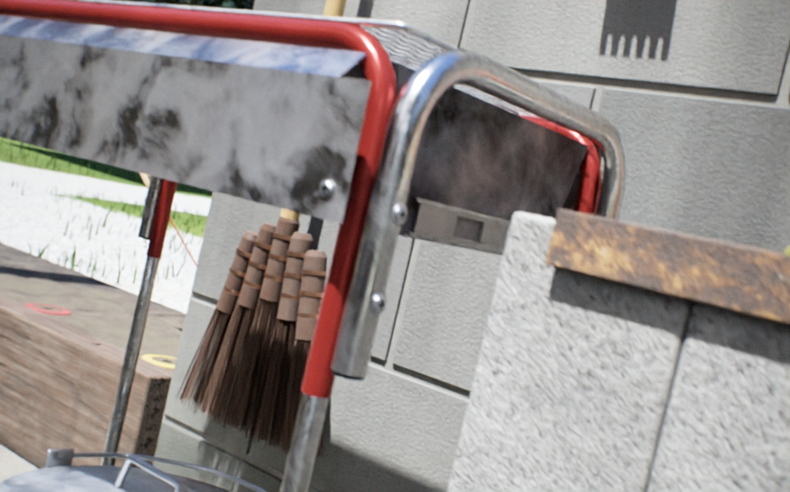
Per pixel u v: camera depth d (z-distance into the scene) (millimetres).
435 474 1140
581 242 438
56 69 736
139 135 667
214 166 617
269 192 585
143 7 720
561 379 448
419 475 1154
